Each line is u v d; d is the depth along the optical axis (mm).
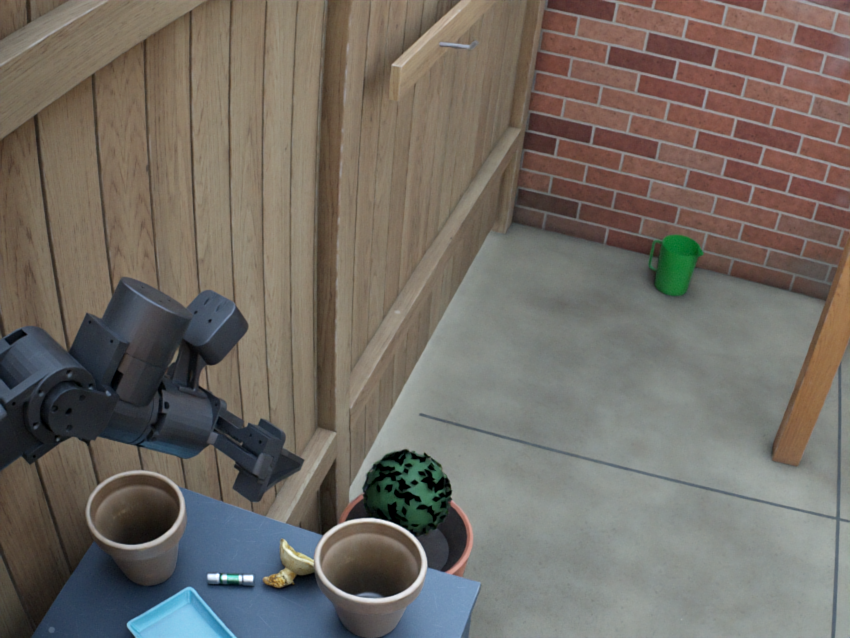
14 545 958
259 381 1659
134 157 1065
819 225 3376
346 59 1564
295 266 1704
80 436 611
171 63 1087
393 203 2212
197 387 726
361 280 2121
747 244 3477
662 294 3402
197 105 1186
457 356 2973
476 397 2842
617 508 2584
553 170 3466
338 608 971
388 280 2337
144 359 650
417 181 2364
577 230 3584
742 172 3326
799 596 2423
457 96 2519
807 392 2659
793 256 3465
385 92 1939
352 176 1756
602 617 2290
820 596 2431
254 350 1604
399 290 2461
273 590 1034
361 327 2209
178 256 1248
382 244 2210
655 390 2992
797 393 2671
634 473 2698
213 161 1279
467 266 3234
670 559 2468
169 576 1010
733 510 2639
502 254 3443
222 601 1007
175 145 1159
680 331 3249
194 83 1160
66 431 597
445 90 2387
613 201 3489
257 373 1641
